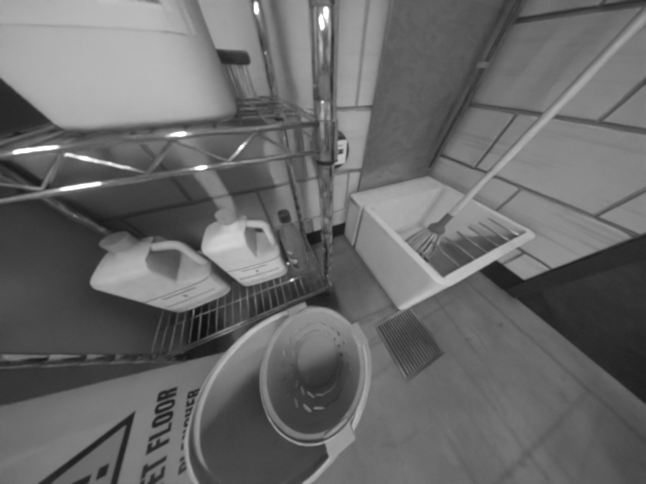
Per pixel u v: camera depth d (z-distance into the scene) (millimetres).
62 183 317
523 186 542
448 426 421
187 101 115
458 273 414
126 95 101
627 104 345
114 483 214
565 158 446
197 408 270
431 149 692
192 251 386
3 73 82
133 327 405
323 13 101
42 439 186
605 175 398
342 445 226
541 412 440
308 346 415
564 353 537
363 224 658
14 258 262
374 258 670
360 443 400
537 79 443
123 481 221
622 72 338
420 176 809
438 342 556
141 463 242
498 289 698
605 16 333
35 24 74
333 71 125
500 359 524
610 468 374
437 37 391
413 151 656
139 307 436
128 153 327
